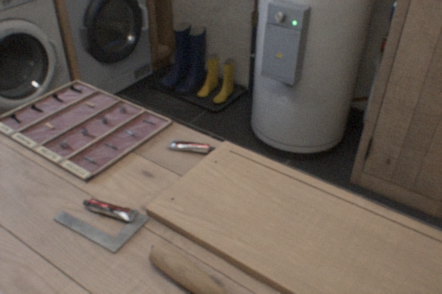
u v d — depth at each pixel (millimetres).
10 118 1132
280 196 876
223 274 752
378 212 842
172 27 3011
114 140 1057
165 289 725
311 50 1888
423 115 1764
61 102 1198
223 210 842
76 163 985
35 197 901
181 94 2807
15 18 2072
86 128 1098
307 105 2054
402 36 1659
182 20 2938
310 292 698
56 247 796
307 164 2262
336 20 1805
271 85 2084
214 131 2500
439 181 1866
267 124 2223
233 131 2502
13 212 866
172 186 897
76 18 2355
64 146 1028
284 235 793
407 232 802
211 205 853
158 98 2797
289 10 1773
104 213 853
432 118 1748
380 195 2077
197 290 697
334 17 1797
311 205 856
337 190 892
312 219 826
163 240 759
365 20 1883
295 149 2219
